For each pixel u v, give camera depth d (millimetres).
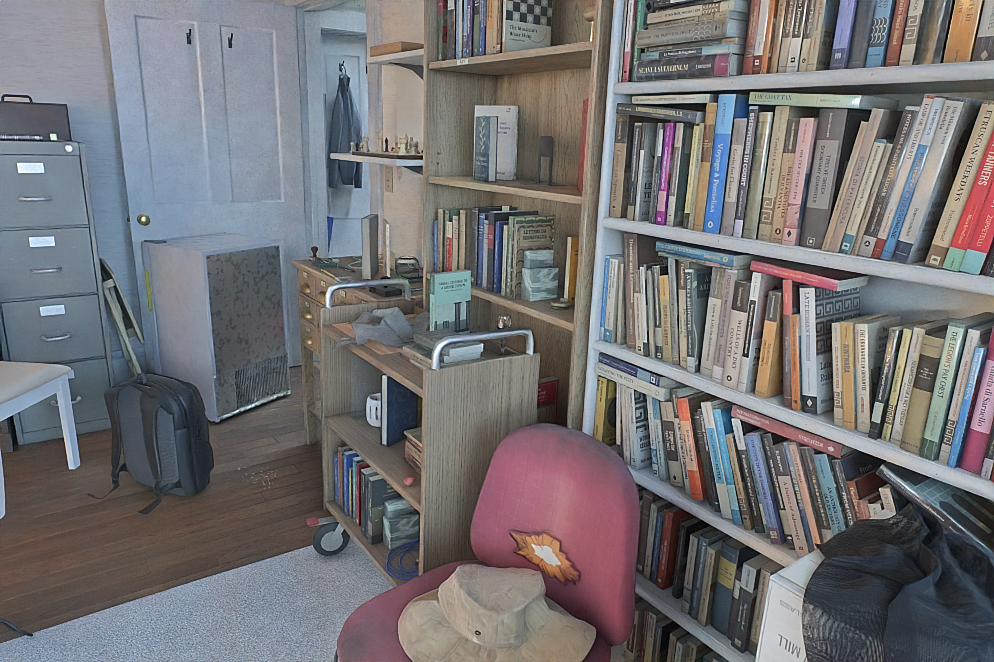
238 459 3011
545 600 1458
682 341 1478
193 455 2637
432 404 1632
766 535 1368
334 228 4993
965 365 1034
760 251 1268
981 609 722
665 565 1637
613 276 1615
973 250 995
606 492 1340
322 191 4080
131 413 2630
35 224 2903
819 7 1131
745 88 1254
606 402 1711
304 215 4003
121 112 3380
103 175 3570
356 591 2162
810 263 1195
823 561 841
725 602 1492
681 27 1335
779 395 1346
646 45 1419
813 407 1246
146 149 3478
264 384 3567
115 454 2626
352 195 4999
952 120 994
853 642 730
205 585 2167
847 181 1131
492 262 2040
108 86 3487
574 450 1407
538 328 2300
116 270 3713
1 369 2667
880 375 1135
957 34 978
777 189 1246
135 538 2410
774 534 1343
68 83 3388
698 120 1357
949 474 1054
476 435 1733
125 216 3674
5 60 3228
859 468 1254
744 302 1325
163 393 2543
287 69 3751
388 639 1339
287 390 3716
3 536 2396
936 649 704
